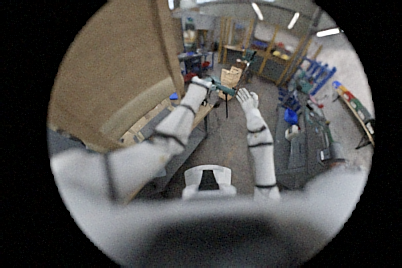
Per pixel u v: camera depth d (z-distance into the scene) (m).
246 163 1.243
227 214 0.073
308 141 0.548
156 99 0.463
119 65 0.129
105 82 0.120
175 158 1.080
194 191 0.249
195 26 3.266
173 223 0.050
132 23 0.084
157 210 0.060
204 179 0.521
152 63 0.205
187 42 3.482
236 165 1.226
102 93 0.125
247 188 1.037
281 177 0.947
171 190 0.988
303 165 0.500
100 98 0.125
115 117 0.294
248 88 2.451
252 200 0.090
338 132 0.508
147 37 0.139
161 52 0.204
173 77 0.292
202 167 0.912
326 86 0.852
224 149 1.364
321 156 0.426
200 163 1.229
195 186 0.314
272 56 2.199
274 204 0.056
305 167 0.466
